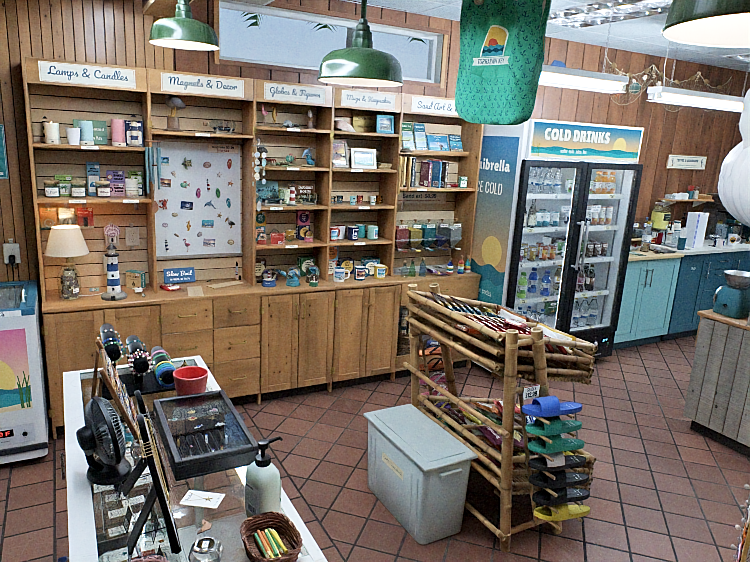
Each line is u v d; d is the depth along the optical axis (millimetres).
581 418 4031
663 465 3482
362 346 4240
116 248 3401
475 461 2911
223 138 3827
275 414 3851
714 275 5848
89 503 1334
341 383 4301
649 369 5013
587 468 2903
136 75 3274
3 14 3141
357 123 4212
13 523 2676
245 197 3907
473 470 3317
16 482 2978
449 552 2644
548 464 2491
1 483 2963
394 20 4208
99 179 3488
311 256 4264
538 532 2815
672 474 3391
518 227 4240
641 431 3891
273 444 3476
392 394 4249
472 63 2030
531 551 2680
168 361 1952
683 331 5926
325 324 4058
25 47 3221
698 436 3865
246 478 1290
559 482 2532
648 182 5912
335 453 3415
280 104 3951
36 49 3247
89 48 3364
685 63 5757
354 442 3550
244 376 3853
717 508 3085
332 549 2622
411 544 2682
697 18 892
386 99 4033
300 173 4133
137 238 3686
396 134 4140
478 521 2872
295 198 4023
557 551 2689
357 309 4152
